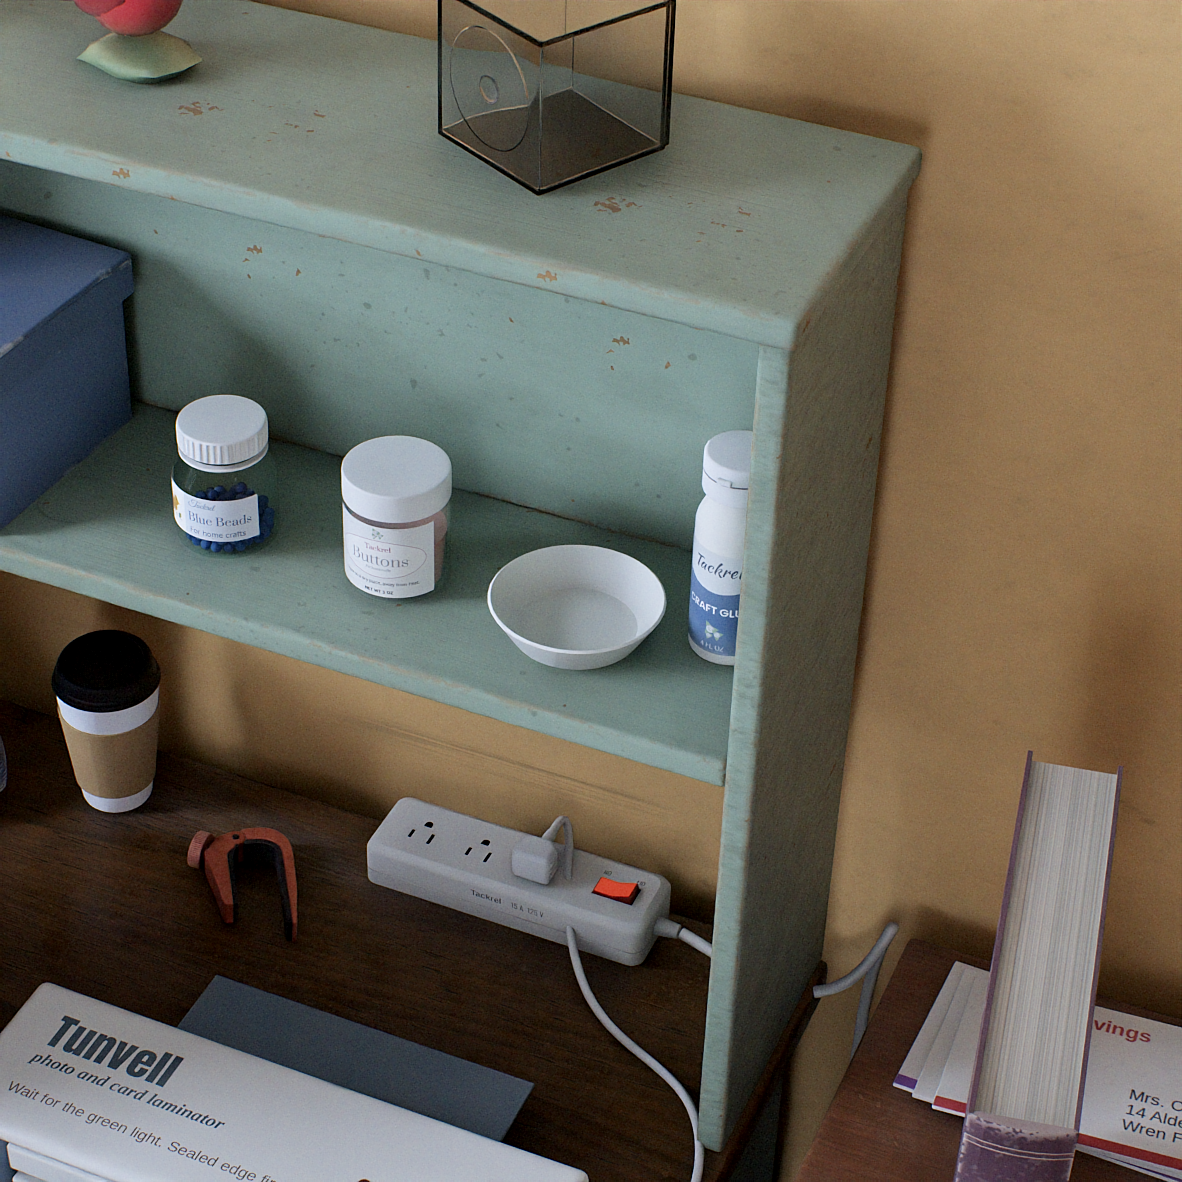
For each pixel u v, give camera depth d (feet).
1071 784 4.061
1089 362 4.374
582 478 4.771
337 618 4.577
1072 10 4.040
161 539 4.740
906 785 5.042
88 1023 4.733
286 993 5.116
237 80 4.259
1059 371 4.406
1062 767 4.092
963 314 4.418
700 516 4.377
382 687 5.448
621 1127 4.877
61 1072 4.638
